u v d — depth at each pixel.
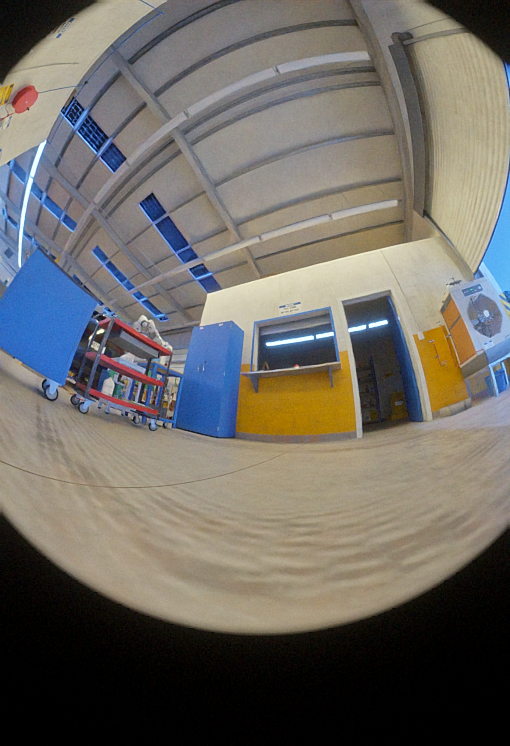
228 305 3.932
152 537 0.096
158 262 6.035
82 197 3.790
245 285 4.070
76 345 0.939
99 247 5.765
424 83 0.829
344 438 1.718
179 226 5.143
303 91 2.343
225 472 0.603
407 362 2.088
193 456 0.805
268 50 1.524
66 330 0.886
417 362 1.813
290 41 1.290
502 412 0.300
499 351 0.825
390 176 3.421
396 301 2.424
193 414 2.244
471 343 1.206
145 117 2.552
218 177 4.052
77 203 4.047
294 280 3.572
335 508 0.252
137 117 2.487
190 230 5.237
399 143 2.632
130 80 1.441
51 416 0.403
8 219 2.986
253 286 3.953
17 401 0.251
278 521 0.221
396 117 2.128
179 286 6.851
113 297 8.153
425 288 2.280
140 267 6.093
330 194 3.988
